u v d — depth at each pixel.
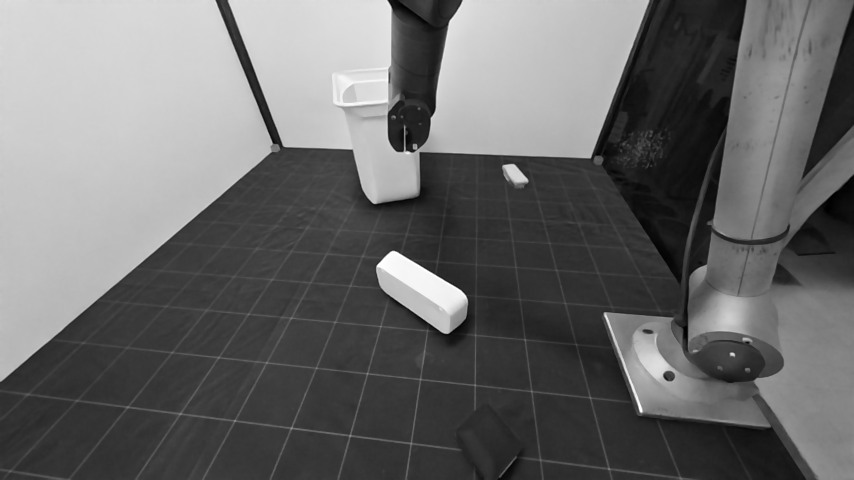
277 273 0.523
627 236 0.585
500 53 0.690
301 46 0.726
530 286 0.494
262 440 0.334
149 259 0.553
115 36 0.486
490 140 0.833
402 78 0.365
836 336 1.287
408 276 0.424
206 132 0.666
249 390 0.374
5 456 0.325
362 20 0.676
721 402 0.345
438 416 0.350
